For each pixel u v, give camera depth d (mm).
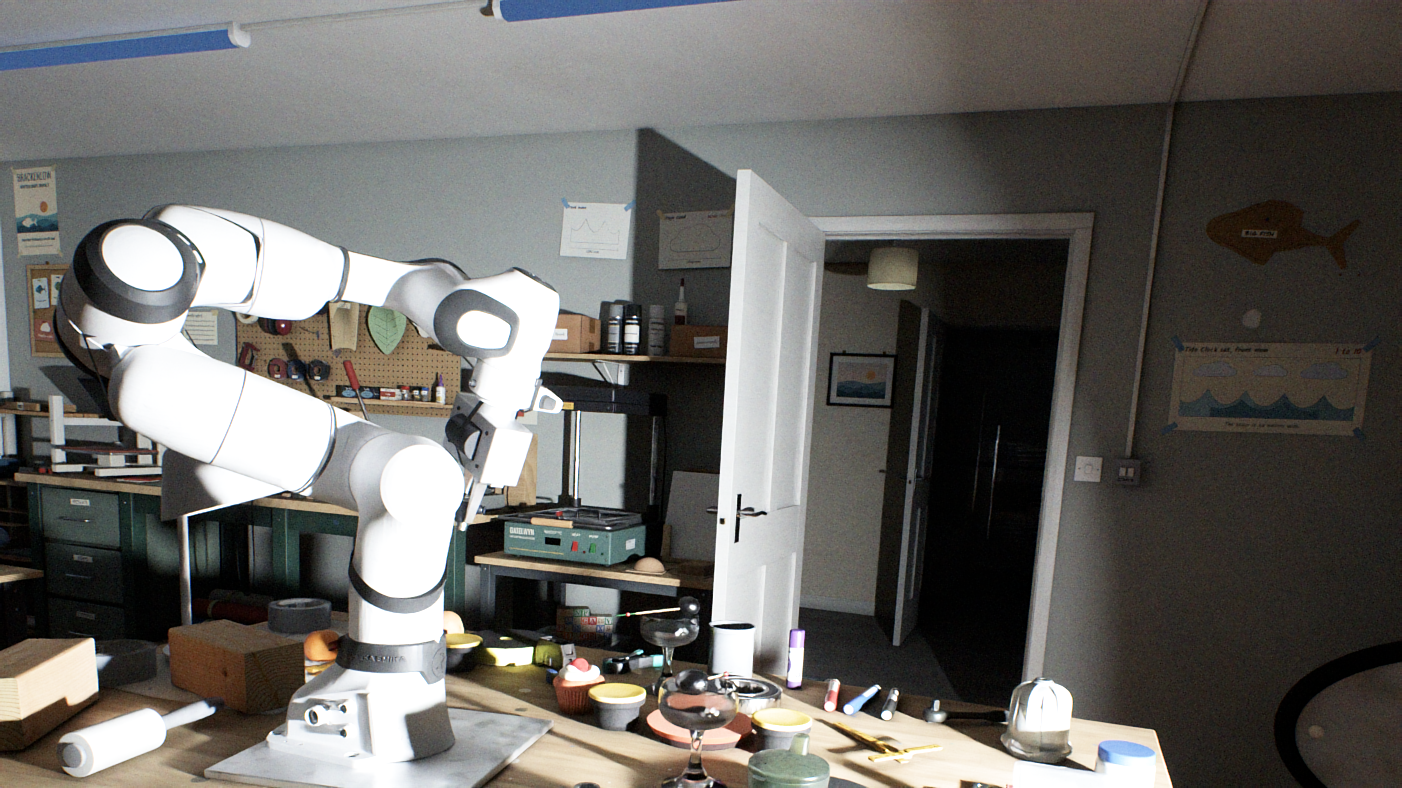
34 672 1152
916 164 3376
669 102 3366
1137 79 2916
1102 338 3253
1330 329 3033
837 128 3448
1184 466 3222
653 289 3760
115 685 1391
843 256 6213
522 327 1281
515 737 1243
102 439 4844
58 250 4772
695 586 3174
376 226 4142
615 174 3750
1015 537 8937
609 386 3877
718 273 3665
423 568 1122
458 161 3969
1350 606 3116
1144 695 3359
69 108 3833
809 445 3613
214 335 4512
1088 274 3241
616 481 3923
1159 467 3247
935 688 4881
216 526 4491
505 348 1267
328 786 1053
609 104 3423
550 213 3863
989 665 5437
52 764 1095
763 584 3243
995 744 1361
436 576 1147
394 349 4161
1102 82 2956
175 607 4325
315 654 1558
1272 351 3089
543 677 1568
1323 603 3140
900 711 1494
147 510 3977
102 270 899
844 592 6751
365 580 1113
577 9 2497
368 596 1111
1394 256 2953
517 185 3895
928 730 1407
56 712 1204
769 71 3017
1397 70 2740
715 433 3754
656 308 3631
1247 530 3185
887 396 6461
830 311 6523
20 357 4961
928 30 2643
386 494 1035
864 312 6449
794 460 3486
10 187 4827
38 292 4844
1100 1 2413
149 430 975
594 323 3758
